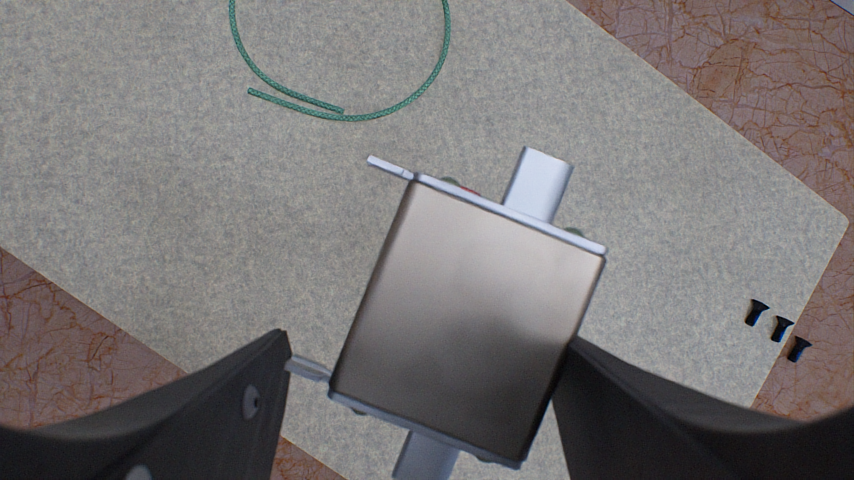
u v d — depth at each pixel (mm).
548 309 135
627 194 420
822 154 453
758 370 423
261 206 379
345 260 385
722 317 422
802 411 430
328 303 380
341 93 394
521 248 135
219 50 384
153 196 370
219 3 387
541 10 423
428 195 134
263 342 135
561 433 144
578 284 135
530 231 135
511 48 416
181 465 90
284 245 379
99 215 363
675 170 427
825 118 456
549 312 135
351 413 376
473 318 135
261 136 383
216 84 382
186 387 102
